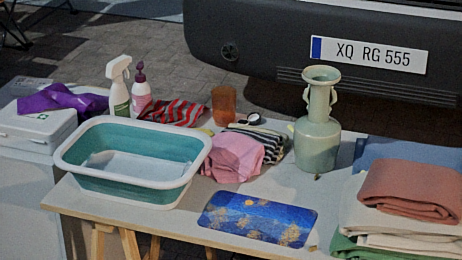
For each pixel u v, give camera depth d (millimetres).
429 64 3162
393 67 3209
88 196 1914
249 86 4164
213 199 1900
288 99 4029
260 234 1776
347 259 1701
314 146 1956
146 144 2012
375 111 3917
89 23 4977
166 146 1995
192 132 1968
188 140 1973
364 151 2065
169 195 1819
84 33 4826
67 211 1871
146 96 2248
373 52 3204
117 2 5313
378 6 3138
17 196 2111
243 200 1897
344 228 1634
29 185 2072
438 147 2085
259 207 1871
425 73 3190
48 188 2052
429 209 1585
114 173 1794
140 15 5090
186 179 1774
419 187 1620
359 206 1677
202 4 3468
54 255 2188
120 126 2027
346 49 3238
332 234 1781
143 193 1827
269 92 4100
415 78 3216
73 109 2125
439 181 1628
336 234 1736
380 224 1606
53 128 2030
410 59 3165
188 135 1975
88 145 1992
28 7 5250
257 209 1864
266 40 3373
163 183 1758
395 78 3245
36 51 4581
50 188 2050
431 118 3854
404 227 1596
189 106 2260
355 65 3275
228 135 2101
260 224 1810
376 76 3270
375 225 1604
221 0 3393
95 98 2210
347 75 3314
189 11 3553
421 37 3116
